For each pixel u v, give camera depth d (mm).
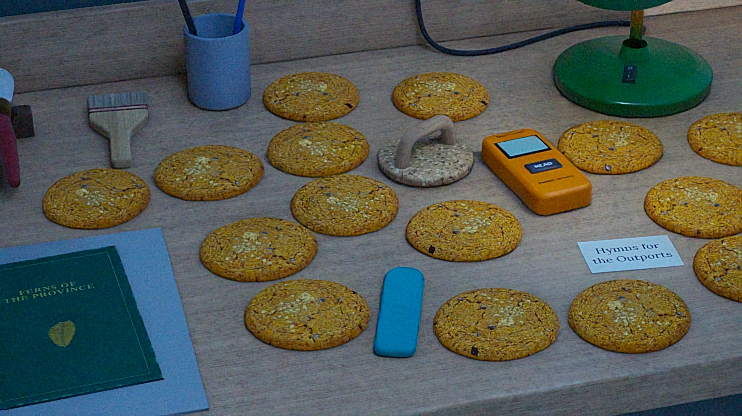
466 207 1711
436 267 1633
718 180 1755
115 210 1712
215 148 1821
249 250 1643
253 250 1643
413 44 2051
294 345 1516
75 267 1629
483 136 1856
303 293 1573
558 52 2033
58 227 1702
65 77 1956
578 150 1809
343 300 1568
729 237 1660
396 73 1989
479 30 2065
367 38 2031
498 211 1704
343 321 1541
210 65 1879
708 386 1516
